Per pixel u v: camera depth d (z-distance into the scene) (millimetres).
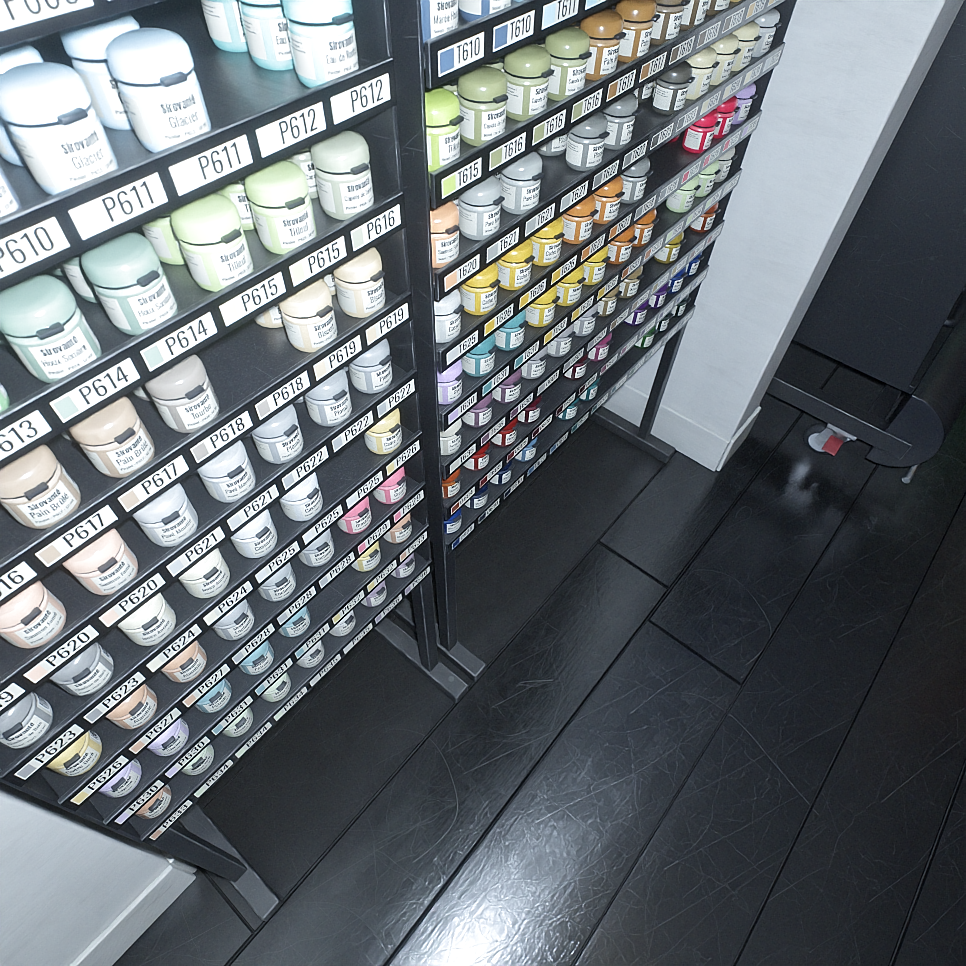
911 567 1188
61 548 354
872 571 1181
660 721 1012
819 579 1169
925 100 870
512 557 1182
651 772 967
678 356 1201
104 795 552
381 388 526
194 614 480
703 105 687
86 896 693
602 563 1179
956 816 940
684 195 819
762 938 848
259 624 557
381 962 824
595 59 528
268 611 575
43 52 371
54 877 629
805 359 1519
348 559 611
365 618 736
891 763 982
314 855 893
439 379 598
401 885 874
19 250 262
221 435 402
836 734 1006
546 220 564
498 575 1160
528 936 843
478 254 512
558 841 910
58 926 682
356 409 518
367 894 867
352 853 895
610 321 809
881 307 1067
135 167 280
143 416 408
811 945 844
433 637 940
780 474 1311
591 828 920
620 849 906
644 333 938
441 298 505
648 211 722
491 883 878
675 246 877
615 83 534
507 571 1165
